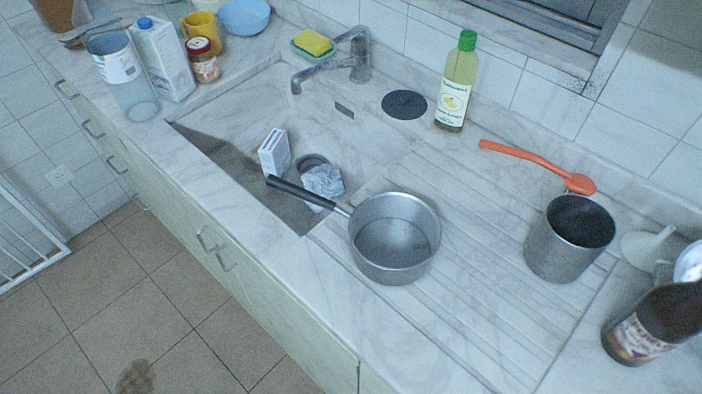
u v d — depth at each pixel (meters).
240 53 1.202
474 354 0.689
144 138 1.000
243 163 1.204
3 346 1.592
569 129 0.871
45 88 1.472
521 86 0.889
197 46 1.050
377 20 1.064
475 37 0.814
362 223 0.825
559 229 0.802
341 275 0.777
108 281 1.749
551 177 0.911
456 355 0.693
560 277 0.741
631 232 0.814
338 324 0.721
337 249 0.811
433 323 0.721
